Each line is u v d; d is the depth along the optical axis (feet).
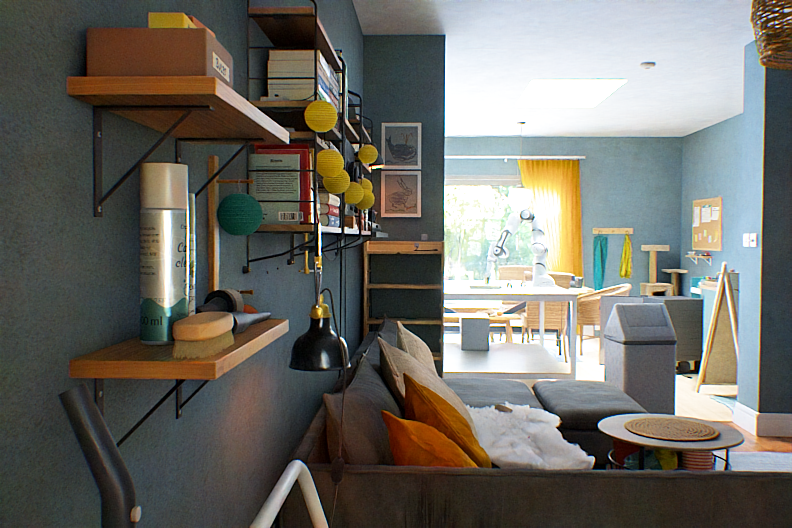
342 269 12.676
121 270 3.525
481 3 14.100
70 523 3.037
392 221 16.438
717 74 20.026
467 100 24.010
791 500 6.093
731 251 26.901
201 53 2.992
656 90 22.222
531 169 32.074
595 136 32.235
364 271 15.783
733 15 14.759
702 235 29.644
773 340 16.157
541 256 22.241
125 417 3.584
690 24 15.393
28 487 2.714
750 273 16.657
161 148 4.041
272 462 7.018
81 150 3.109
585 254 32.488
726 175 27.401
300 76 6.289
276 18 5.797
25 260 2.683
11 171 2.588
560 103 25.069
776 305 16.132
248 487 6.077
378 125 16.391
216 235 4.951
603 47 17.279
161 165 3.398
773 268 16.112
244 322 3.851
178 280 3.449
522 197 28.138
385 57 16.341
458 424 7.669
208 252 4.910
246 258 5.954
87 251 3.171
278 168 5.863
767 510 6.103
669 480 6.154
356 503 6.249
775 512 6.096
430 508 6.241
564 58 18.353
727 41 16.694
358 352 12.780
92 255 3.219
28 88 2.694
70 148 3.014
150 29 2.991
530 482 6.196
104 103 3.163
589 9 14.429
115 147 3.447
